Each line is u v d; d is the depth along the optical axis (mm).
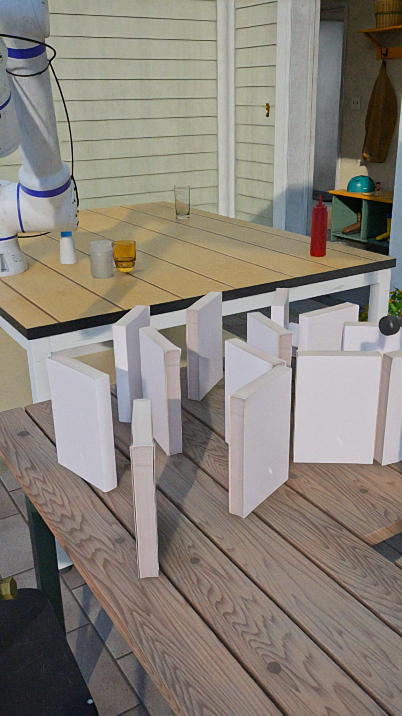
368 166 6200
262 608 793
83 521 960
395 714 658
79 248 2524
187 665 716
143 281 2066
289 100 3979
